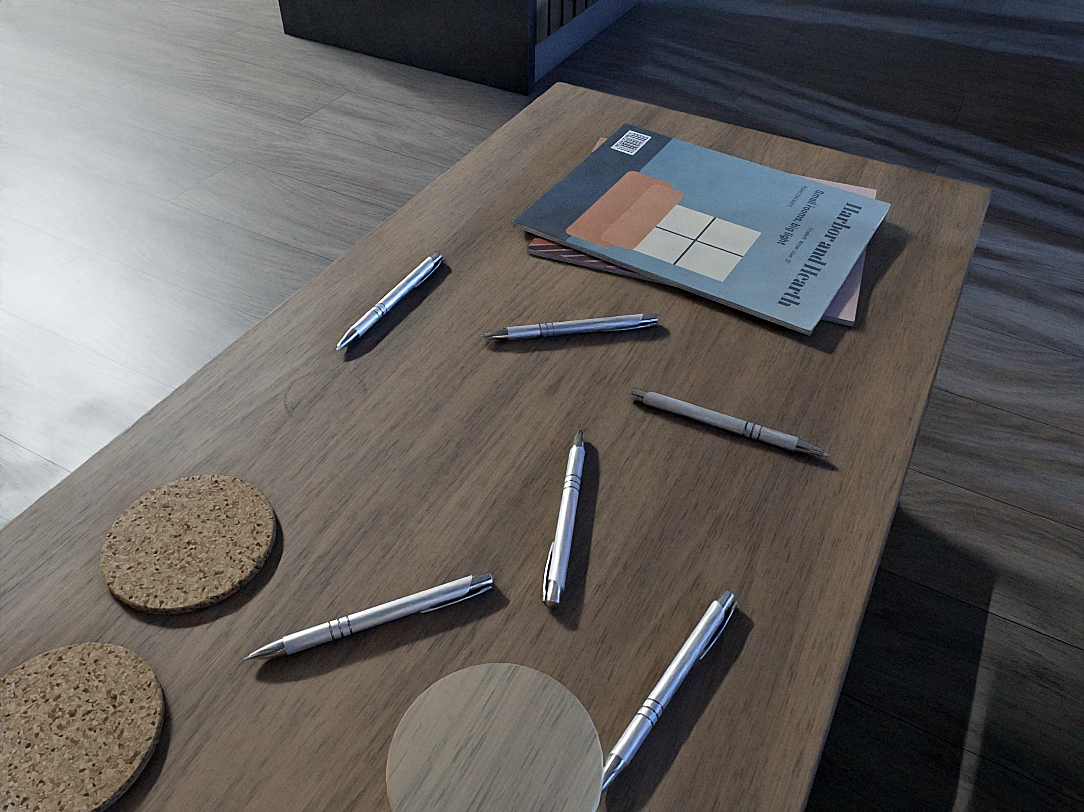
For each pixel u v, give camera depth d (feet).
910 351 2.140
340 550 1.677
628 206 2.534
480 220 2.534
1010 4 7.789
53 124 5.807
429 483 1.803
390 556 1.669
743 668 1.511
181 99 6.111
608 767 1.353
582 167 2.684
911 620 3.162
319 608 1.583
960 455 3.763
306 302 2.238
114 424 3.804
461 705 1.116
